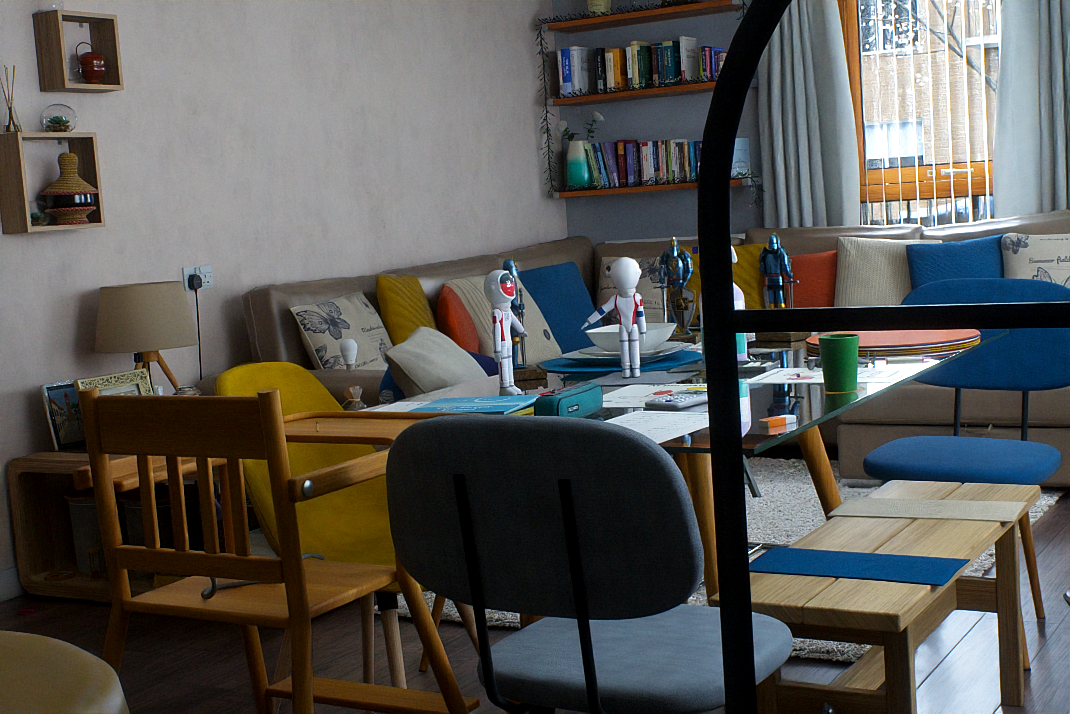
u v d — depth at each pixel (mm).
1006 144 6467
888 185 7068
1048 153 6431
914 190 7008
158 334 4812
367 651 3308
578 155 7481
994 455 3501
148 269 5240
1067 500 5037
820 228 6713
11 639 86
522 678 2159
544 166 7613
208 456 2147
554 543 1991
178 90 5372
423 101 6692
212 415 2132
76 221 4790
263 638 4065
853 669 2658
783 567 2665
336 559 2965
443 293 5943
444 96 6836
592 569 1973
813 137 6948
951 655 3515
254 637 2582
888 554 2709
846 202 6864
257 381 3173
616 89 7266
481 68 7107
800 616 2434
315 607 2181
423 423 2074
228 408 2115
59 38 4757
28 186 4791
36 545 4728
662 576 1930
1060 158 6378
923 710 3169
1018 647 3134
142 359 4920
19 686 78
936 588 2520
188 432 2160
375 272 6377
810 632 2549
